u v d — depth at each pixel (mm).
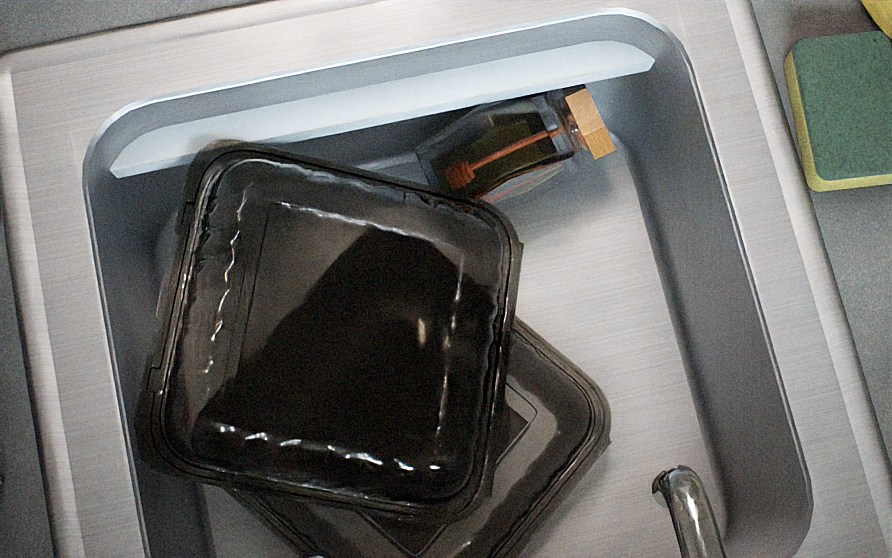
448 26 962
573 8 972
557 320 1087
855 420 905
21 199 905
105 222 943
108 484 860
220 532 1024
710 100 961
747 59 970
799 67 940
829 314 923
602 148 1045
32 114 923
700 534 733
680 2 979
